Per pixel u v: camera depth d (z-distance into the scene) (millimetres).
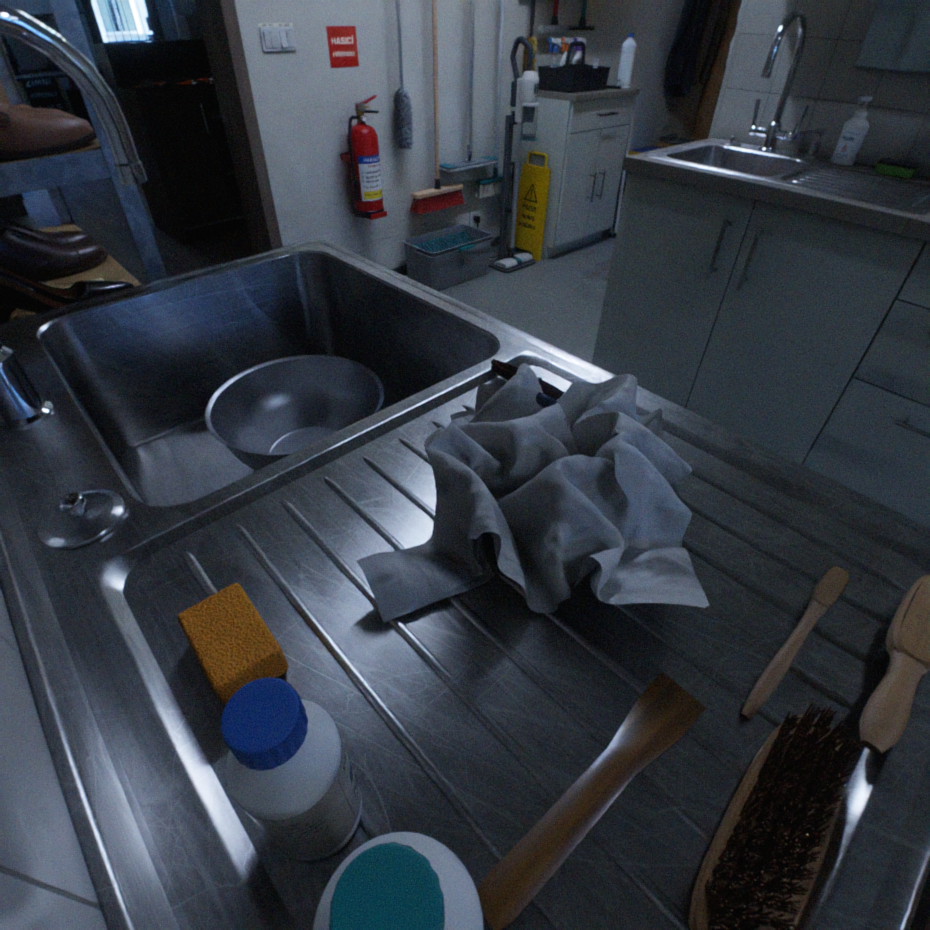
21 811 189
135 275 3130
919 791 289
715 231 1457
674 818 287
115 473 490
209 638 335
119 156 496
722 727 325
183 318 860
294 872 268
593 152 3064
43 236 1215
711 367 1651
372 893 147
